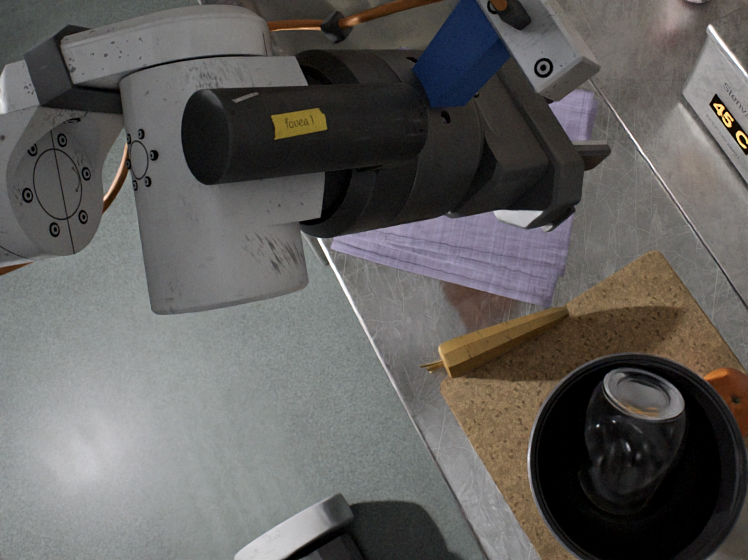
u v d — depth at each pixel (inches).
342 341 63.44
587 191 32.58
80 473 59.86
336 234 15.48
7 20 75.61
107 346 63.58
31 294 65.32
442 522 58.16
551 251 31.48
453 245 31.64
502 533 27.77
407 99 13.99
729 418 26.11
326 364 62.77
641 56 34.87
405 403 29.59
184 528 58.27
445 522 58.15
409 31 35.52
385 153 13.71
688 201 32.31
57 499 59.14
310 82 15.02
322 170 13.13
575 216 32.19
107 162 69.73
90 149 15.90
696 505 26.72
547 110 19.01
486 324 30.63
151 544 57.86
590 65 13.87
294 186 13.81
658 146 33.26
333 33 16.01
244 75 13.55
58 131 15.29
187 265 12.87
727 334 30.24
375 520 58.30
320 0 36.24
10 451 60.52
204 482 59.52
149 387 62.30
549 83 13.72
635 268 31.20
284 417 61.28
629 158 33.08
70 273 65.96
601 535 26.65
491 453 28.71
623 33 35.33
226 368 62.78
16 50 74.30
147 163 13.19
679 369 26.78
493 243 31.64
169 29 13.20
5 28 75.27
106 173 69.33
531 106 18.74
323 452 60.23
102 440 60.78
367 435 60.66
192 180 12.97
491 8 14.34
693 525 26.03
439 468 28.68
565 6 35.91
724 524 24.94
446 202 16.58
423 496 58.89
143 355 63.27
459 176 16.30
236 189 13.12
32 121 13.78
